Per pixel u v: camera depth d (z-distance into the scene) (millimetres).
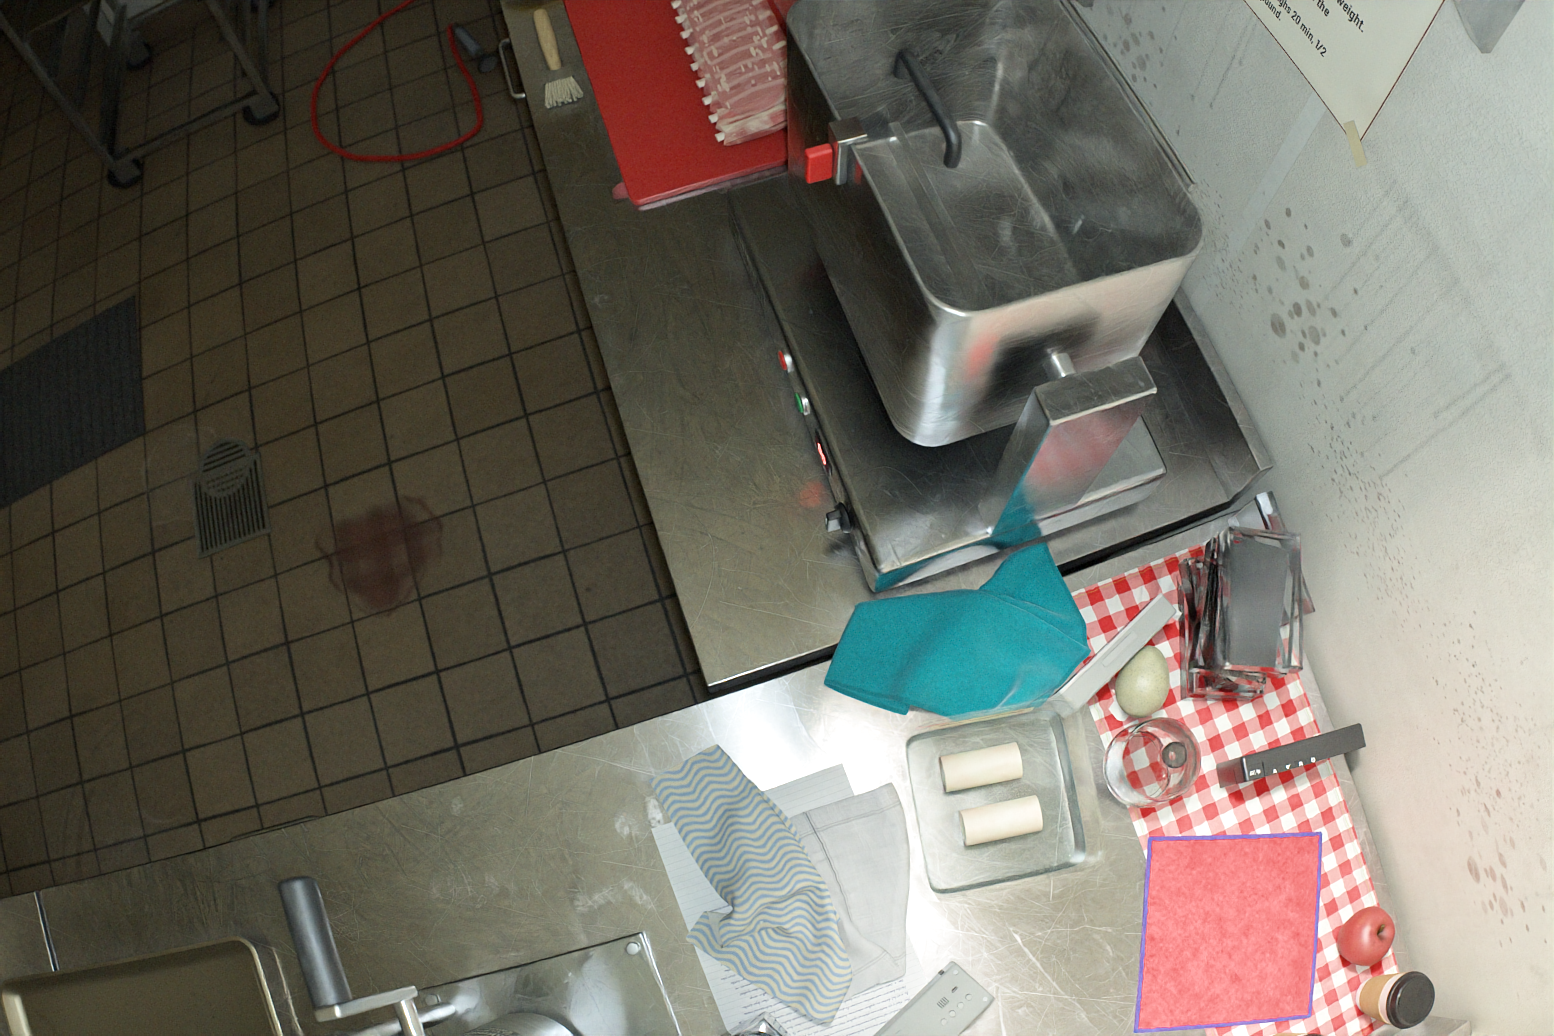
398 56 2574
